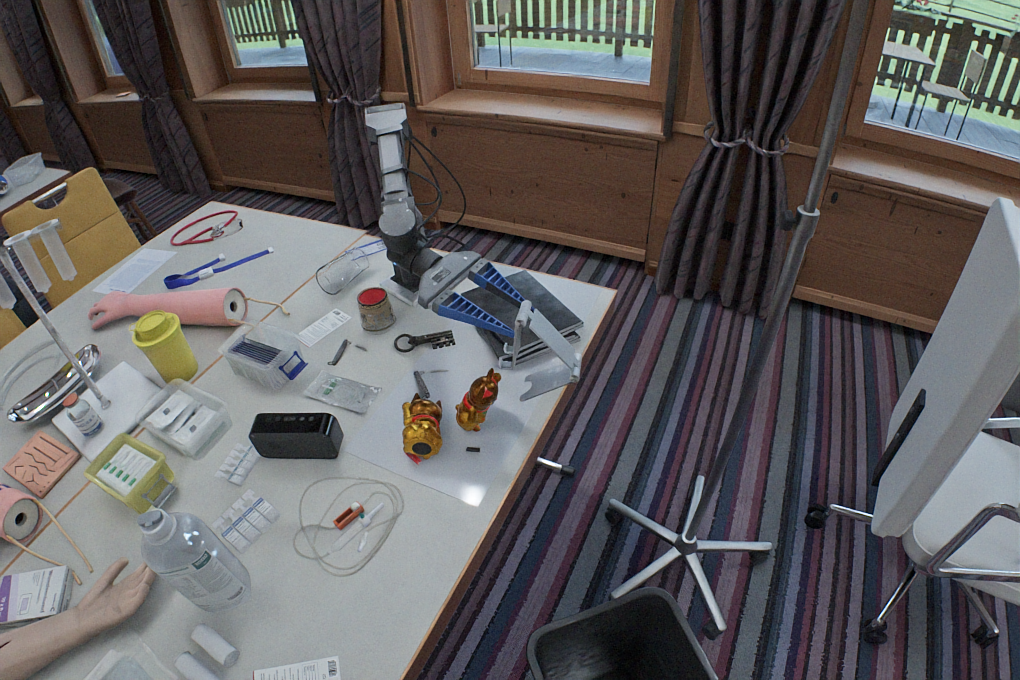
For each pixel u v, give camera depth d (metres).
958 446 0.893
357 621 0.705
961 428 0.862
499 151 2.490
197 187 3.428
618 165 2.287
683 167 2.165
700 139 2.056
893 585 1.359
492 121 2.383
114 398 1.017
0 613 0.639
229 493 0.869
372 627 0.699
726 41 1.619
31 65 3.403
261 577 0.753
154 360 1.013
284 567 0.767
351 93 2.459
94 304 1.253
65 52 3.441
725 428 1.858
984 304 0.864
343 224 3.077
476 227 2.834
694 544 1.395
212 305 1.157
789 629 1.305
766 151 1.820
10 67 4.161
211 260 1.461
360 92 2.423
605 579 1.465
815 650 1.251
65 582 0.701
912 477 0.989
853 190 1.903
